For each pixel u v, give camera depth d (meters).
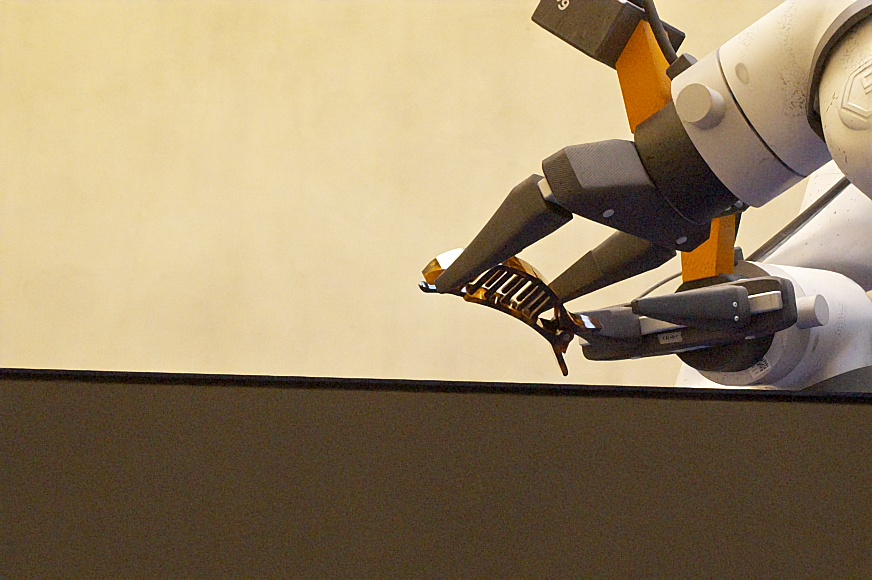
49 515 0.290
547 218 1.020
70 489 0.291
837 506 0.293
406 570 0.289
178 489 0.291
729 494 0.293
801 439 0.295
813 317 1.261
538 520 0.291
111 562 0.289
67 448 0.293
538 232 1.031
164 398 0.295
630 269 1.116
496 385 0.299
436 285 1.070
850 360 1.329
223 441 0.293
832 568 0.291
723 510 0.292
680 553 0.291
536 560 0.290
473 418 0.295
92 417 0.294
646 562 0.290
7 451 0.292
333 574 0.289
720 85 1.008
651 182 1.031
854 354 1.332
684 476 0.293
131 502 0.291
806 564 0.291
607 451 0.294
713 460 0.294
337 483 0.292
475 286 1.087
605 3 1.054
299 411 0.295
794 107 0.992
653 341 1.246
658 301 1.163
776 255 1.387
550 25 1.070
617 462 0.294
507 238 1.033
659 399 0.296
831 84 0.951
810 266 1.390
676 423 0.295
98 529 0.290
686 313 1.174
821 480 0.294
